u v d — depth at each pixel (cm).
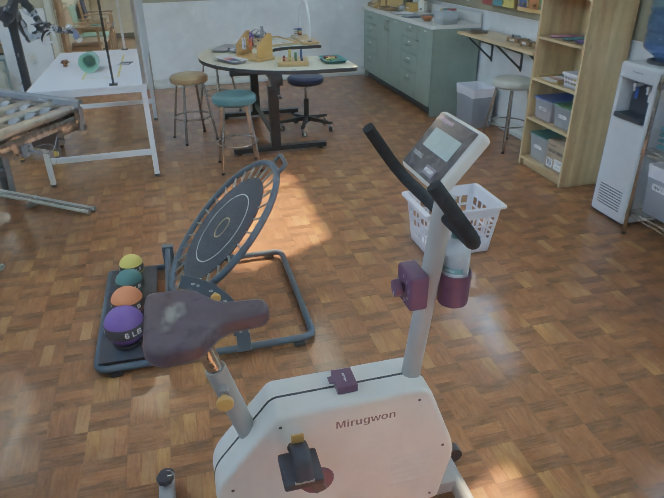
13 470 196.6
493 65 549.8
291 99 665.3
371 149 499.7
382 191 414.9
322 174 447.2
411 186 145.0
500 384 232.5
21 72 466.9
